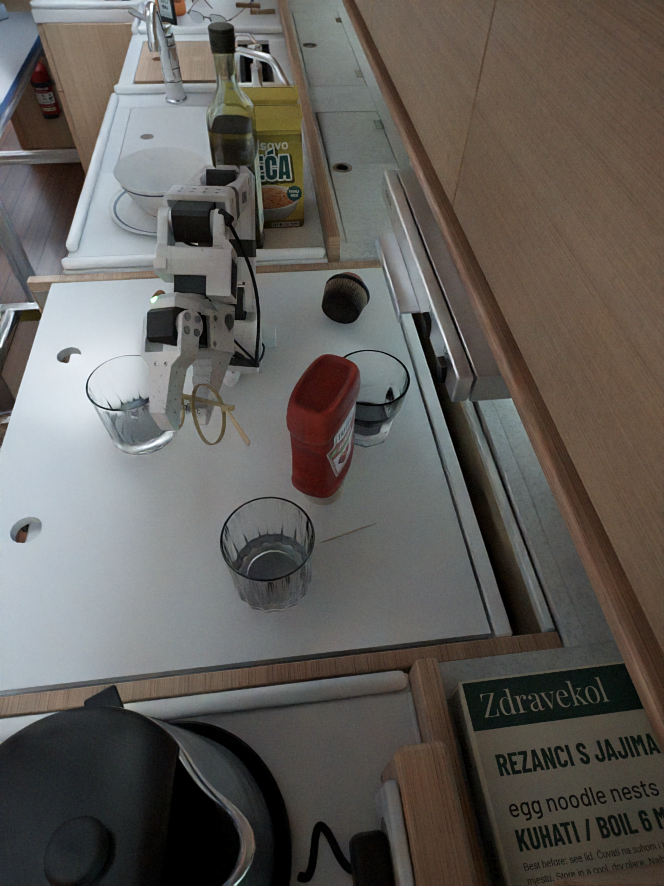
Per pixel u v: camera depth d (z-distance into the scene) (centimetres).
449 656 50.3
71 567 54.5
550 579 54.7
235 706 45.7
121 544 56.1
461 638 52.0
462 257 53.6
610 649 50.6
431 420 67.7
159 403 41.4
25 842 23.1
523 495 60.6
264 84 125.0
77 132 182.1
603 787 40.0
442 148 58.8
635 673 30.5
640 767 40.9
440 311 54.6
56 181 274.8
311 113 110.9
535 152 39.2
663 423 28.3
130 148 108.0
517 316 44.1
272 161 83.5
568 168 35.2
